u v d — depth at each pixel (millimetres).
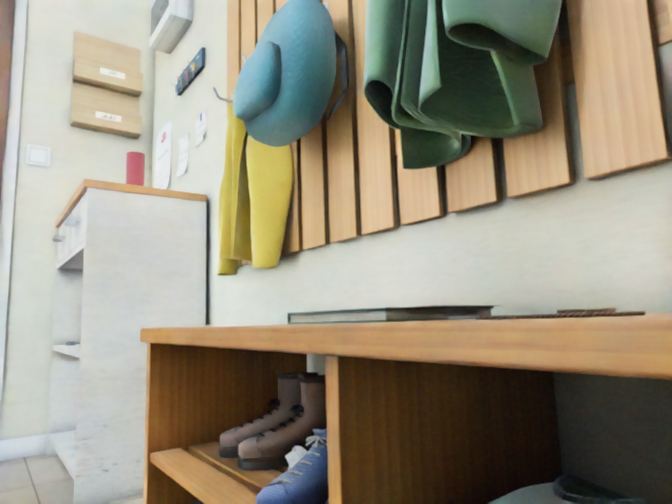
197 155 1700
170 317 1439
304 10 880
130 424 1335
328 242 999
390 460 413
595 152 557
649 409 512
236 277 1375
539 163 613
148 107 2207
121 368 1340
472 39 564
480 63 664
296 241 1085
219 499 586
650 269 519
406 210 804
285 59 857
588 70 569
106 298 1341
